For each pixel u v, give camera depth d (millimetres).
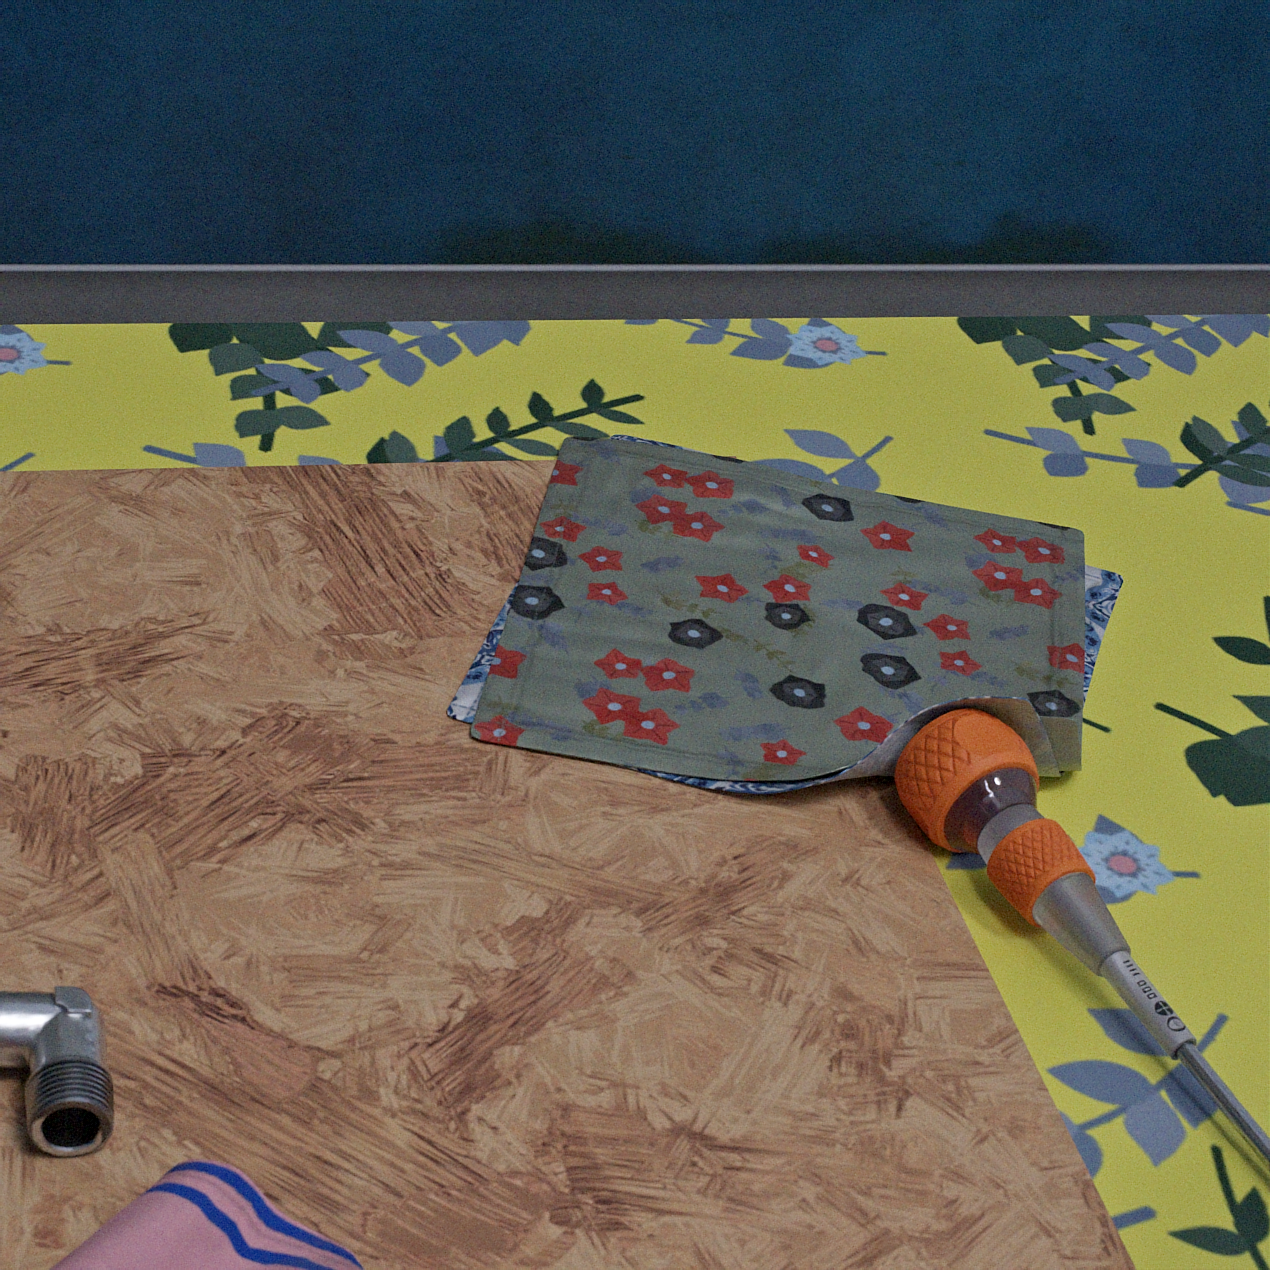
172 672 867
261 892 791
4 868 785
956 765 825
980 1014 786
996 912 828
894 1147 740
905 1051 770
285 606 903
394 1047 747
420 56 2609
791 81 2710
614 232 2761
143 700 854
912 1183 730
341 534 940
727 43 2672
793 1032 771
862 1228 715
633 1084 747
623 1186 717
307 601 907
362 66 2602
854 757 871
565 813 835
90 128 2576
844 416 1050
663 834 833
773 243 2809
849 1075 760
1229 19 2780
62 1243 679
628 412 1033
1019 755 830
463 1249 693
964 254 2868
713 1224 710
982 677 920
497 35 2614
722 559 952
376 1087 735
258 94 2594
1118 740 905
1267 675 945
